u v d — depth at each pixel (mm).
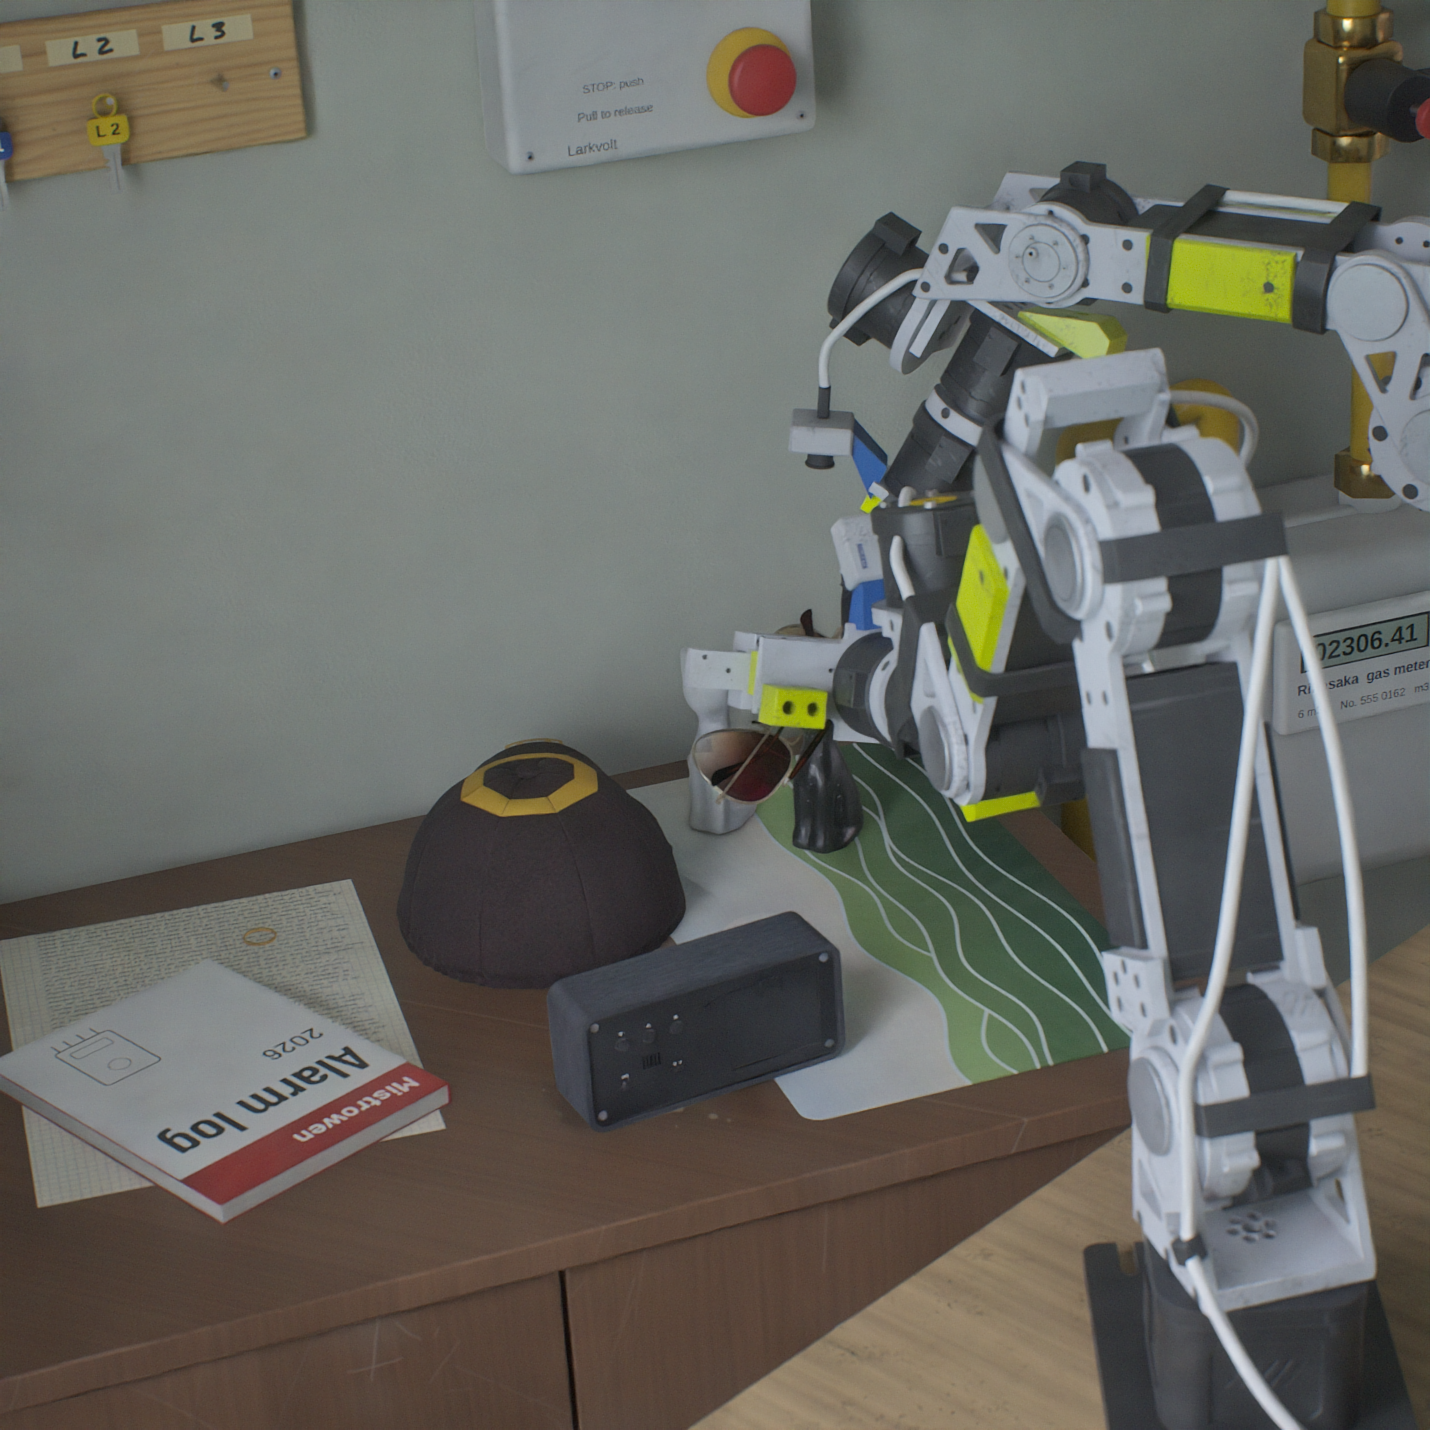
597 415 2025
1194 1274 1339
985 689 1514
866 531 1735
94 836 2015
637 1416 1696
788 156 2004
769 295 2034
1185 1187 1343
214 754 2022
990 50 2023
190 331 1916
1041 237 1790
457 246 1952
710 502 2074
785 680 1742
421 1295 1613
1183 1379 1380
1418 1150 1597
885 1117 1710
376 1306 1606
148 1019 1822
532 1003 1839
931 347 1881
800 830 1981
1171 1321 1370
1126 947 1382
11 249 1862
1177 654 2071
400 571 2019
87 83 1826
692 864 1977
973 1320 1492
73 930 1949
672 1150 1694
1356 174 2061
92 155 1841
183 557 1967
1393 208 2166
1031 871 1944
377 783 2068
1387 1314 1479
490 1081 1766
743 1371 1709
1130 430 1447
